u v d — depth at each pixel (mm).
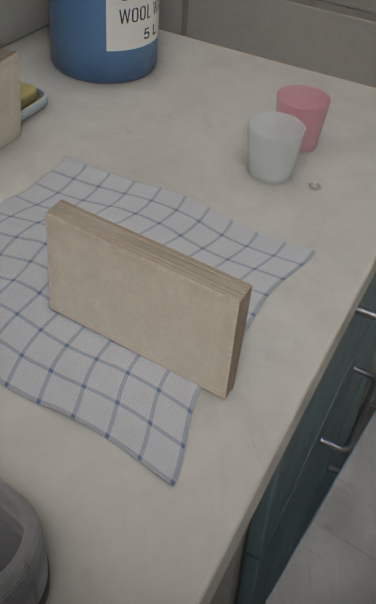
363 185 866
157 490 522
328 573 592
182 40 1175
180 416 573
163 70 1080
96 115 955
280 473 722
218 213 796
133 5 976
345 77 1398
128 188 823
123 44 999
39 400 575
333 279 722
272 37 1426
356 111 1019
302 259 743
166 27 1522
